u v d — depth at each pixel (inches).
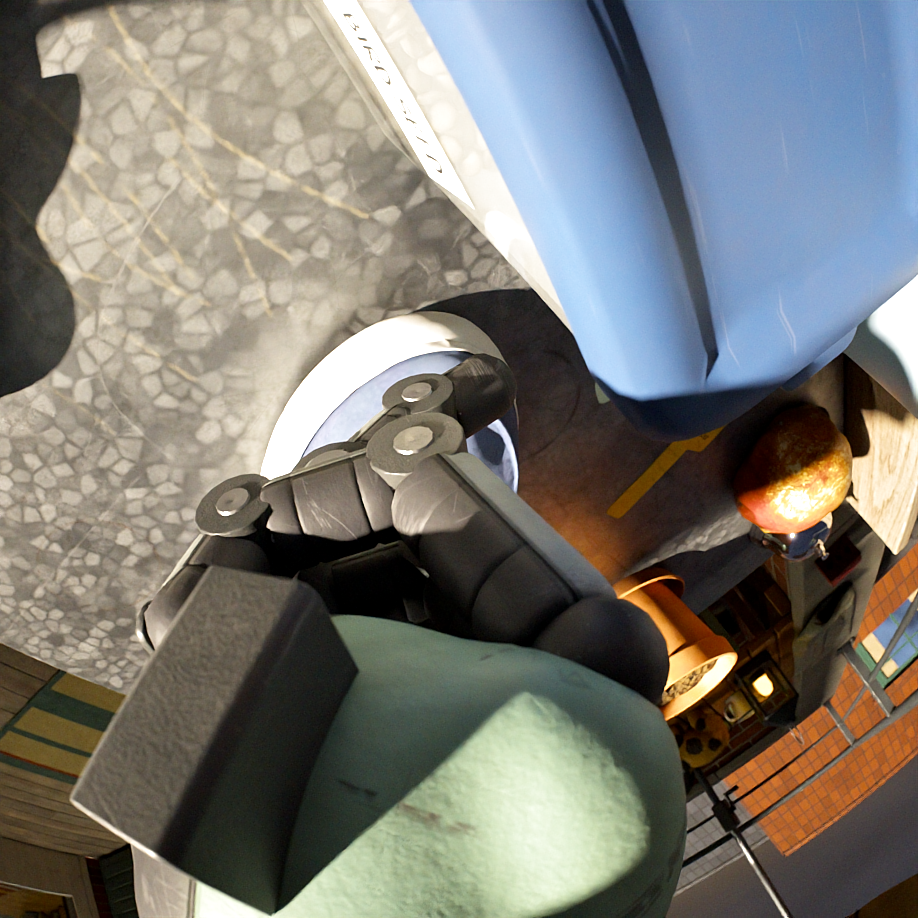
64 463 8.34
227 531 3.96
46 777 72.97
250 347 8.66
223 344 8.43
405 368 8.45
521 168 2.45
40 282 6.49
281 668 2.06
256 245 7.70
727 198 2.92
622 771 2.35
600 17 1.99
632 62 2.23
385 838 2.09
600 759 2.34
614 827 2.27
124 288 7.19
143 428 8.67
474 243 9.07
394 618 4.77
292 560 4.19
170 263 7.29
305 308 8.64
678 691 18.17
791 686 52.05
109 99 5.48
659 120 2.47
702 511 17.46
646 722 2.54
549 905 2.17
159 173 6.44
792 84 2.55
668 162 2.65
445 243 8.88
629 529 16.29
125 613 10.92
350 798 2.16
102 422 8.26
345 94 6.80
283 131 6.81
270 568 4.16
